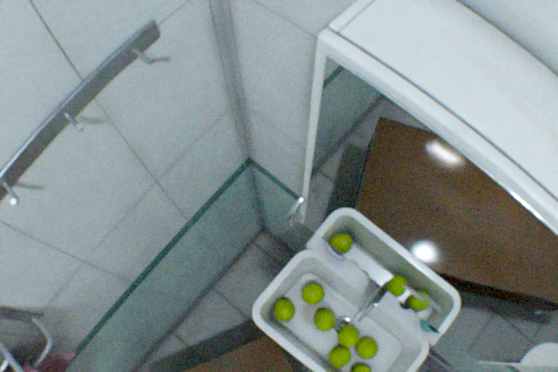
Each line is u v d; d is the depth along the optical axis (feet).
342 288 4.294
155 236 3.759
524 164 1.028
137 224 3.309
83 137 2.102
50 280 2.651
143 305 4.682
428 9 1.190
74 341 3.619
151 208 3.343
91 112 2.031
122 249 3.355
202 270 5.801
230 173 4.298
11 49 1.338
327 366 4.057
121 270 3.589
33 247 2.267
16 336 2.623
